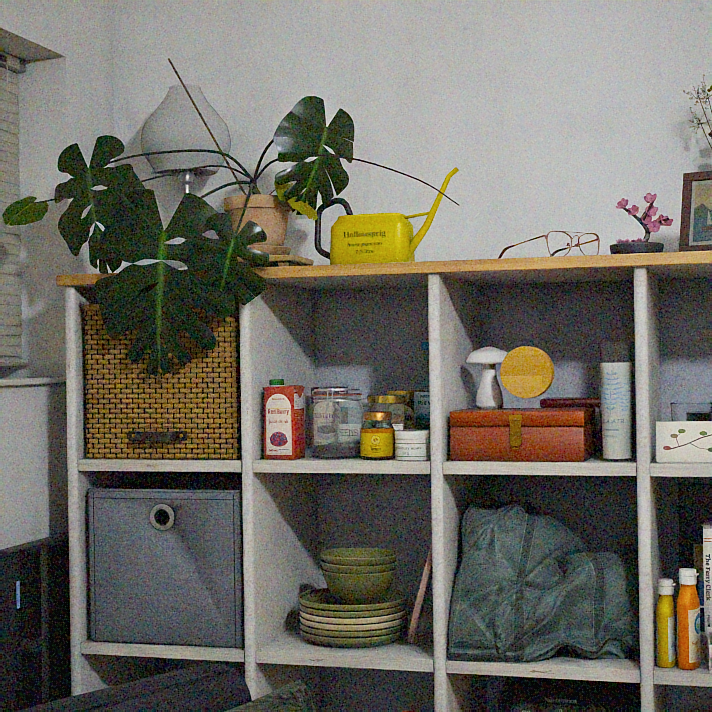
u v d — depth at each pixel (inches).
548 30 104.91
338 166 97.07
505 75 105.89
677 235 102.17
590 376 103.31
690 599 87.18
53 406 104.62
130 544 97.97
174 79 113.99
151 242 93.95
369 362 108.36
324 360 109.45
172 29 114.03
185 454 96.75
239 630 95.71
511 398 105.07
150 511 97.53
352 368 108.77
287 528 102.18
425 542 107.10
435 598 90.95
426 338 107.00
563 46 104.58
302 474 105.96
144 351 95.36
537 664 89.43
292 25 110.95
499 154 106.05
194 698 83.11
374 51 108.95
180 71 113.83
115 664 104.43
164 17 114.23
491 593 90.06
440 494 90.88
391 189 108.59
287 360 102.80
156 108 107.54
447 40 107.22
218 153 98.48
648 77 102.74
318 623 95.39
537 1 105.15
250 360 94.93
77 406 98.99
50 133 107.94
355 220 96.34
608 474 87.82
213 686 84.86
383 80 108.74
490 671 90.11
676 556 101.53
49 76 107.94
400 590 107.70
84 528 99.77
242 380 94.88
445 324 92.69
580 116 104.23
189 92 106.70
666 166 102.38
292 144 94.67
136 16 114.98
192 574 96.65
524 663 89.77
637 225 103.02
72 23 108.68
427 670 91.35
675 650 88.30
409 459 92.10
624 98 103.26
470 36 106.68
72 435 98.72
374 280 97.66
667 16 102.32
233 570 95.79
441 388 91.09
